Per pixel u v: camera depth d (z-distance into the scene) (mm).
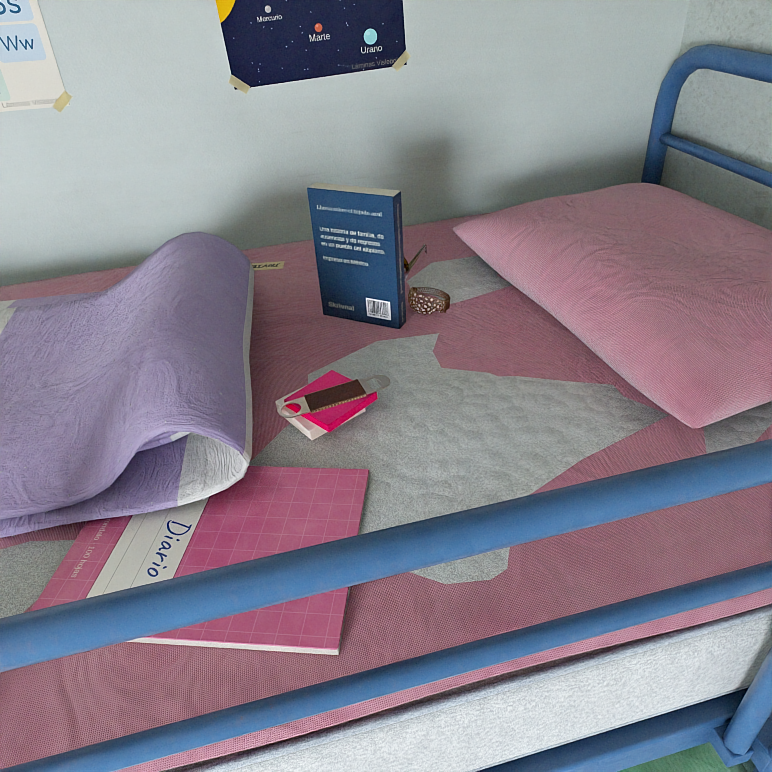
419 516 588
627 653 482
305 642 481
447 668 355
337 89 1078
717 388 619
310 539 564
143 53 979
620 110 1226
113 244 1131
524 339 836
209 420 565
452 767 501
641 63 1184
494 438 673
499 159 1221
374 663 474
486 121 1173
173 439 647
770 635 511
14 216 1065
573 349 810
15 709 460
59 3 919
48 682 476
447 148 1183
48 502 592
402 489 618
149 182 1087
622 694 503
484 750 498
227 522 587
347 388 715
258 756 434
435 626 496
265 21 994
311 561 280
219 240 870
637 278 742
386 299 856
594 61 1160
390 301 855
